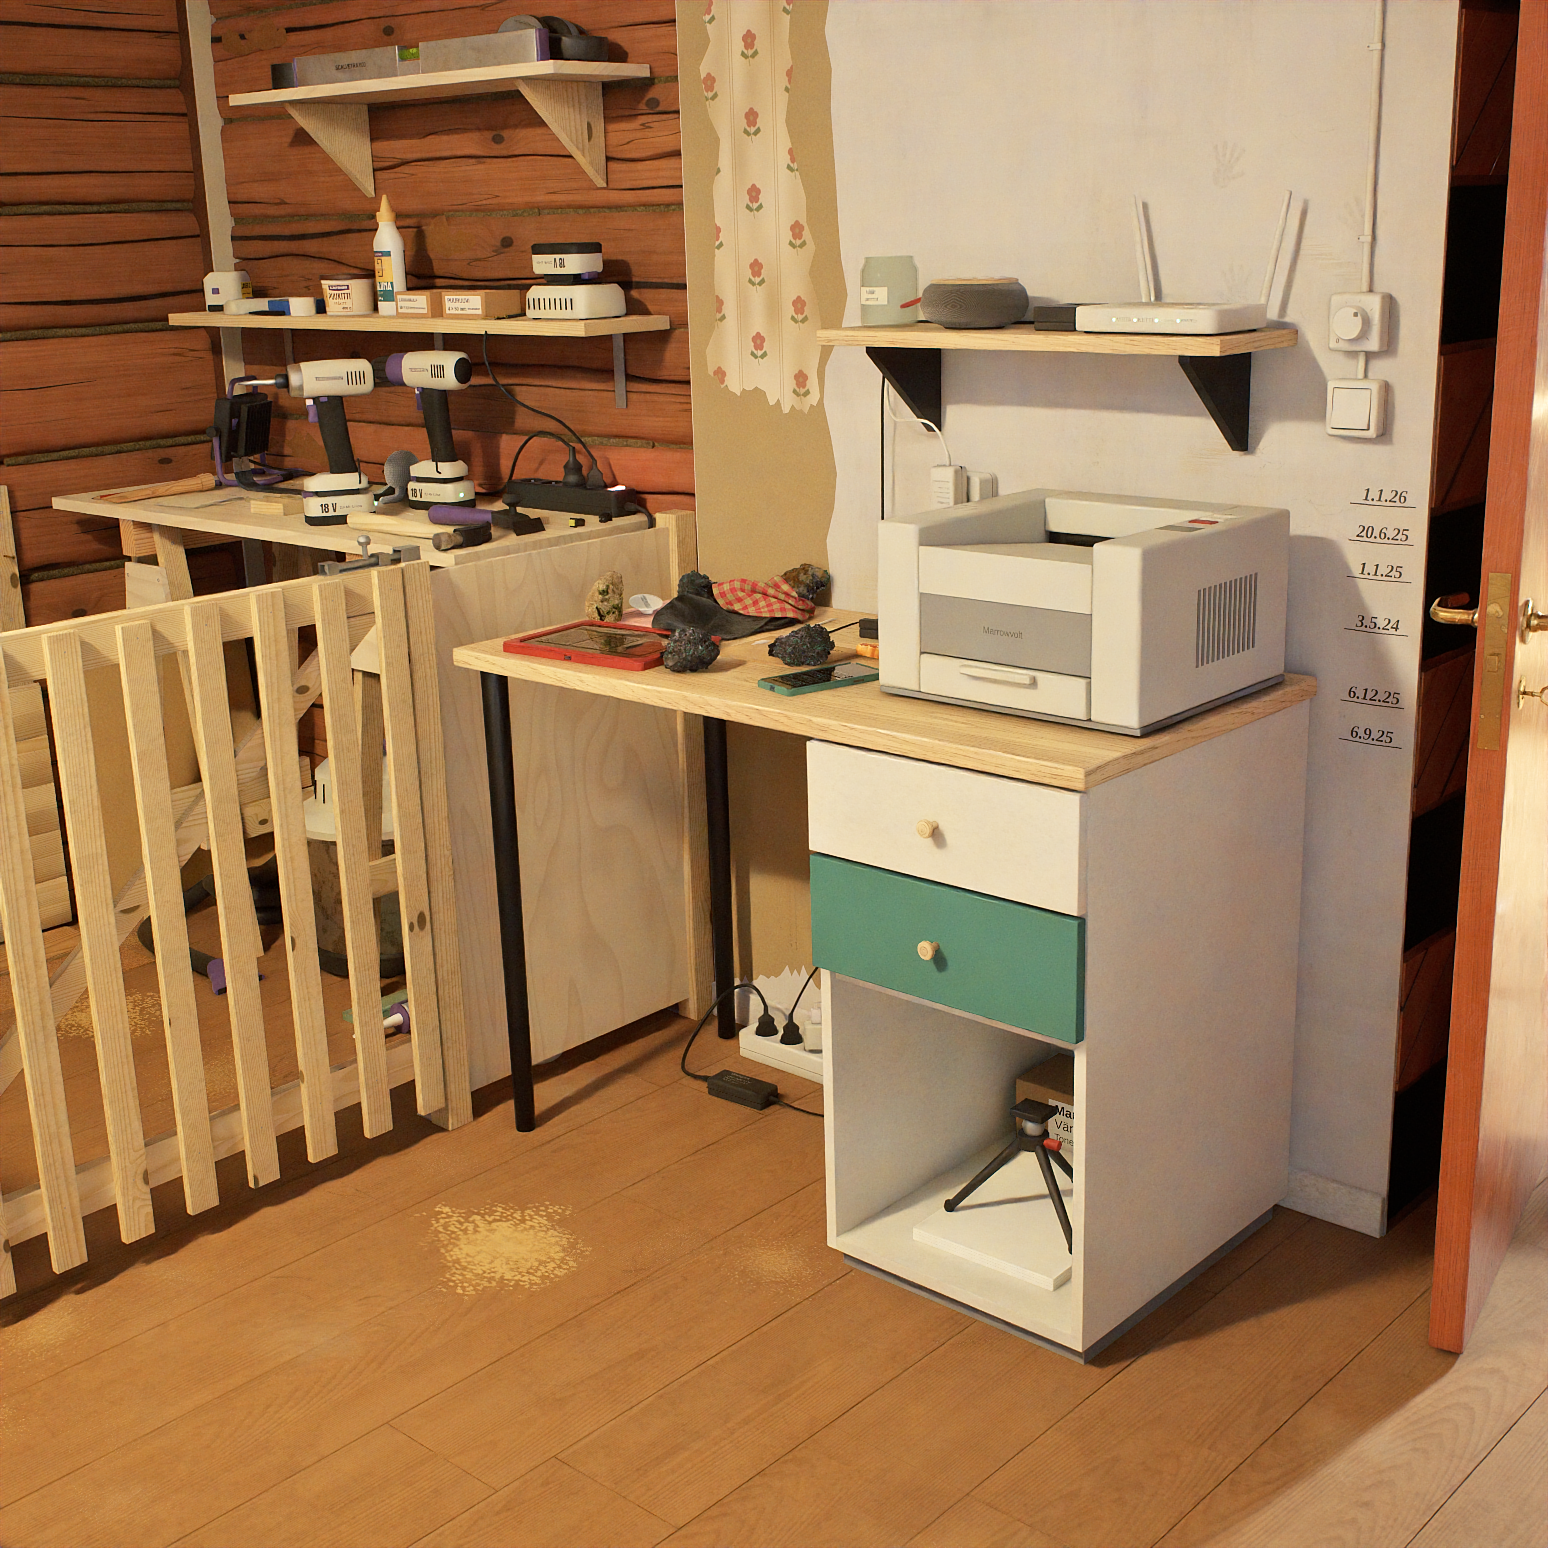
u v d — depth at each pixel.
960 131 2.644
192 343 3.914
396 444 3.685
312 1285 2.545
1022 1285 2.403
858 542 2.924
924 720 2.295
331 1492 2.128
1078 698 2.217
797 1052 3.105
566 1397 2.287
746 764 3.187
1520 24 1.917
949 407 2.758
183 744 3.982
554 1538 2.043
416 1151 2.903
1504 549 2.048
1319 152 2.316
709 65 2.912
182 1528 2.077
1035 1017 2.202
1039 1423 2.211
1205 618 2.247
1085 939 2.153
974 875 2.216
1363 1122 2.567
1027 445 2.684
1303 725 2.450
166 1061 3.244
